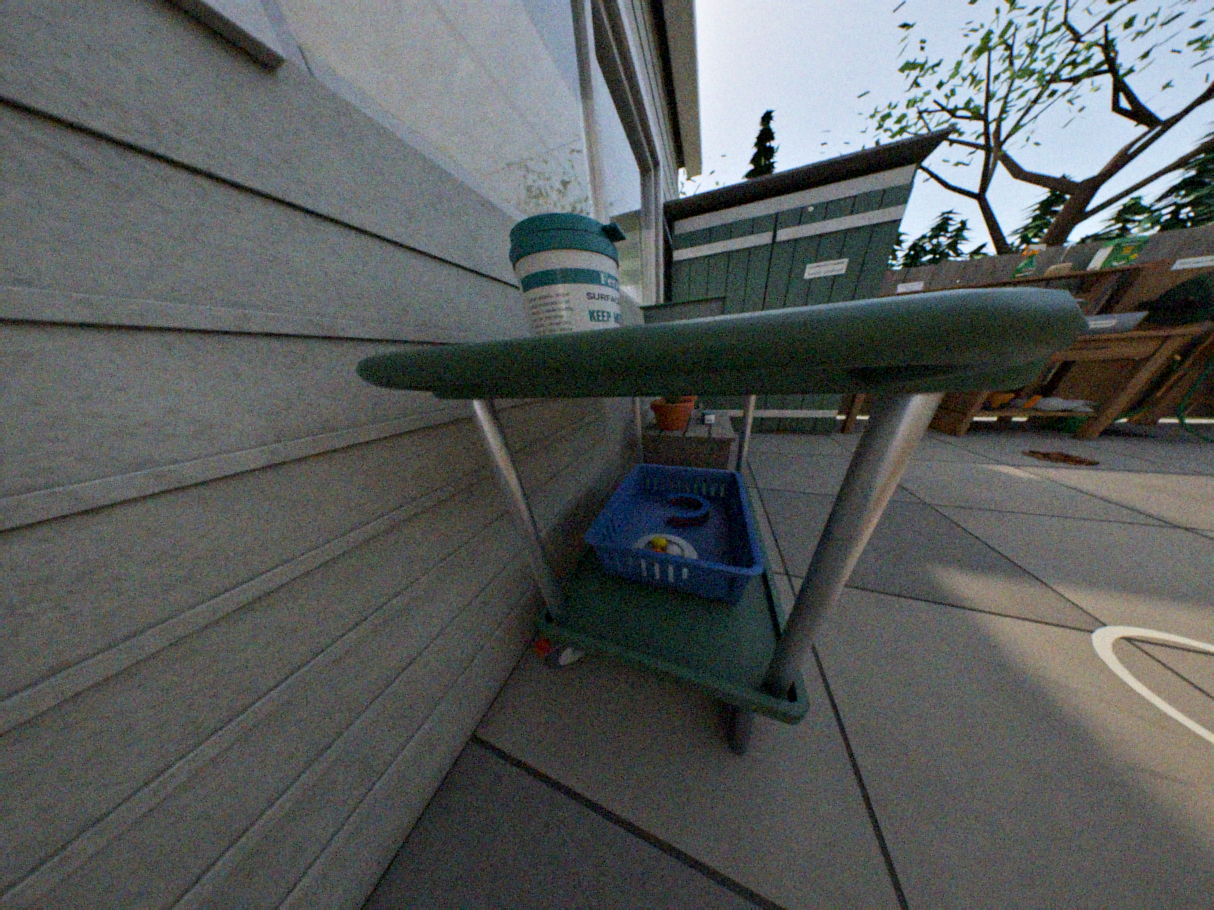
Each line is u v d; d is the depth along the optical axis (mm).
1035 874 305
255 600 219
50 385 145
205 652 198
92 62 150
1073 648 522
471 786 395
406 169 301
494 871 327
